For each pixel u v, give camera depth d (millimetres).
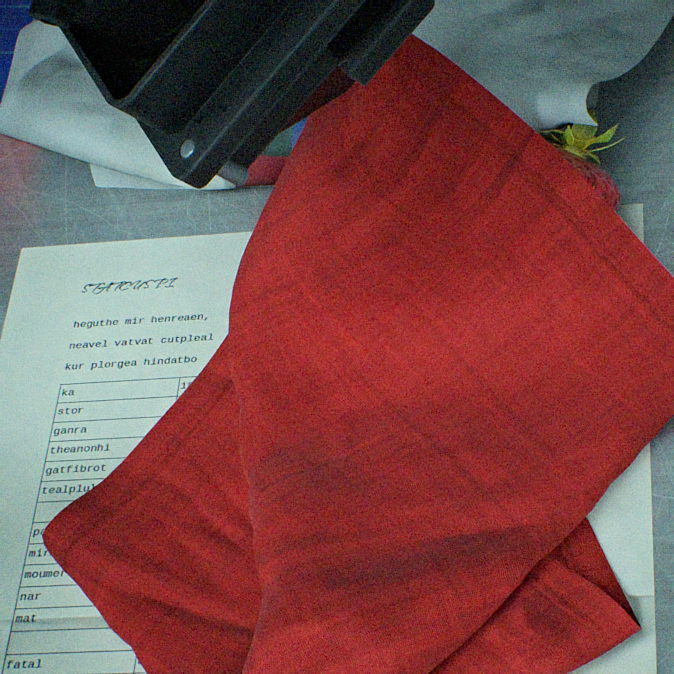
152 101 448
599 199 574
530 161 564
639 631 527
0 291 648
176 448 592
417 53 531
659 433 567
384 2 452
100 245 653
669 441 564
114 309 633
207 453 588
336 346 590
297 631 503
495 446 561
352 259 565
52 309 638
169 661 537
